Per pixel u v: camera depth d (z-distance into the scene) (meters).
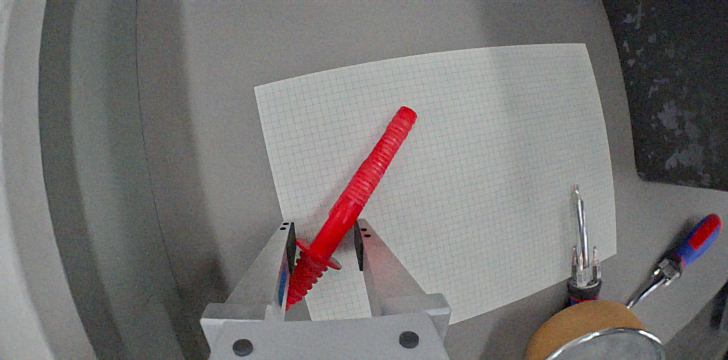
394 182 0.205
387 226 0.207
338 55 0.198
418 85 0.203
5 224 0.074
